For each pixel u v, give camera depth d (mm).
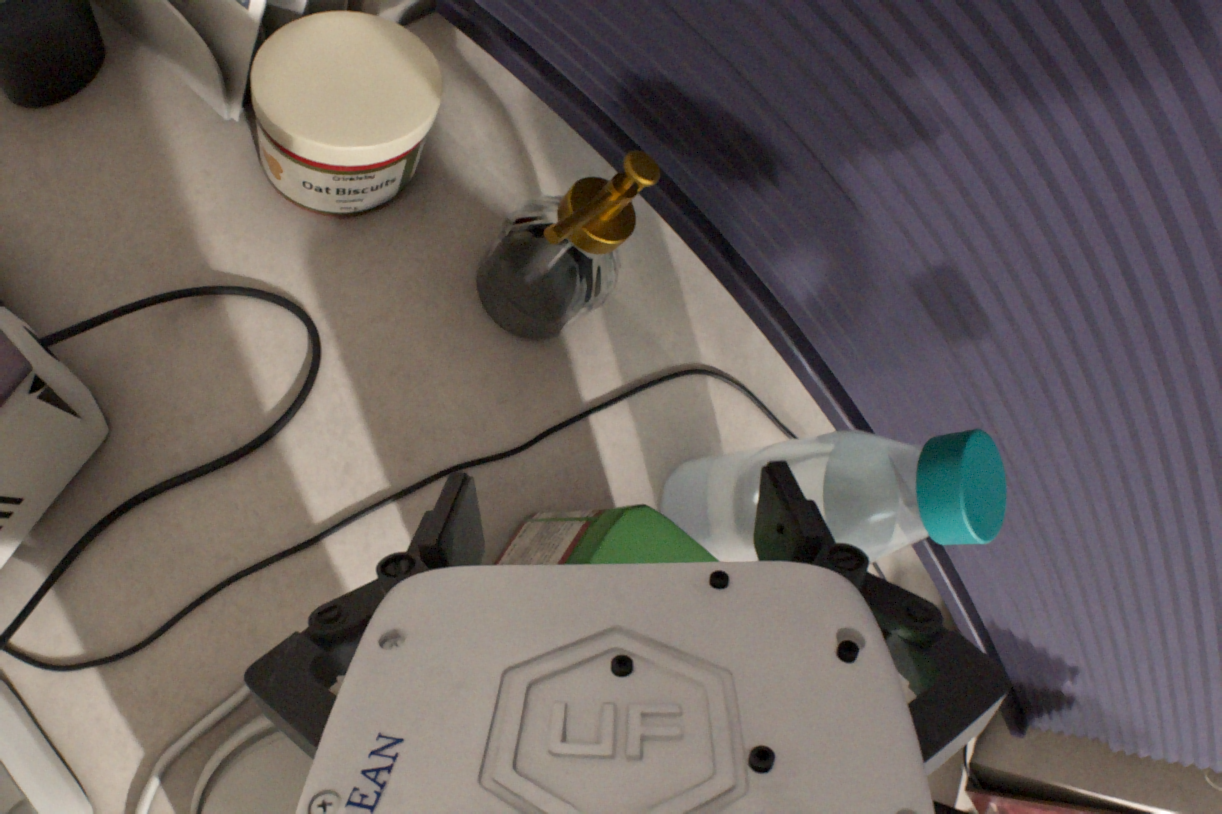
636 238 394
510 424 349
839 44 189
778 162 265
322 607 139
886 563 417
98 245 302
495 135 378
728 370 397
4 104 295
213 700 284
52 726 258
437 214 357
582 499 353
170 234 314
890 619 101
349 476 321
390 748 81
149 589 285
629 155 222
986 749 425
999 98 148
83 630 272
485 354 351
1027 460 246
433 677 92
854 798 56
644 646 89
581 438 359
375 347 335
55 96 297
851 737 65
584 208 233
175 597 288
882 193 224
